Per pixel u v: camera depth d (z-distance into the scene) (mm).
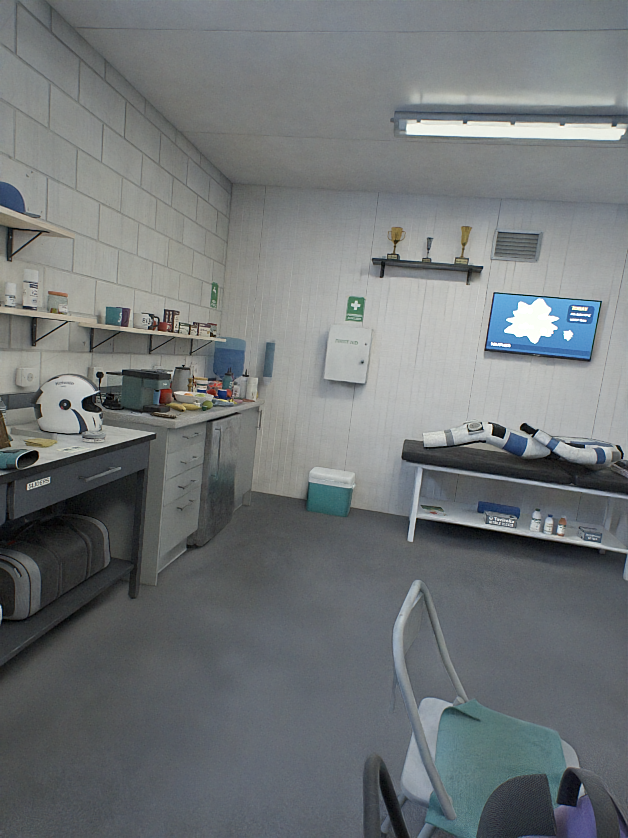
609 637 2855
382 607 2880
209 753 1747
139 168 3157
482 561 3739
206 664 2209
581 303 4087
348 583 3129
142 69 2791
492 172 3655
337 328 4386
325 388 4618
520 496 4402
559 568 3783
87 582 2414
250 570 3155
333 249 4471
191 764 1696
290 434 4725
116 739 1765
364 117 3032
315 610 2762
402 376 4477
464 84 2570
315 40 2348
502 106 2742
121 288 3133
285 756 1769
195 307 4165
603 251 4086
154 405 2928
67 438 2254
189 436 2910
